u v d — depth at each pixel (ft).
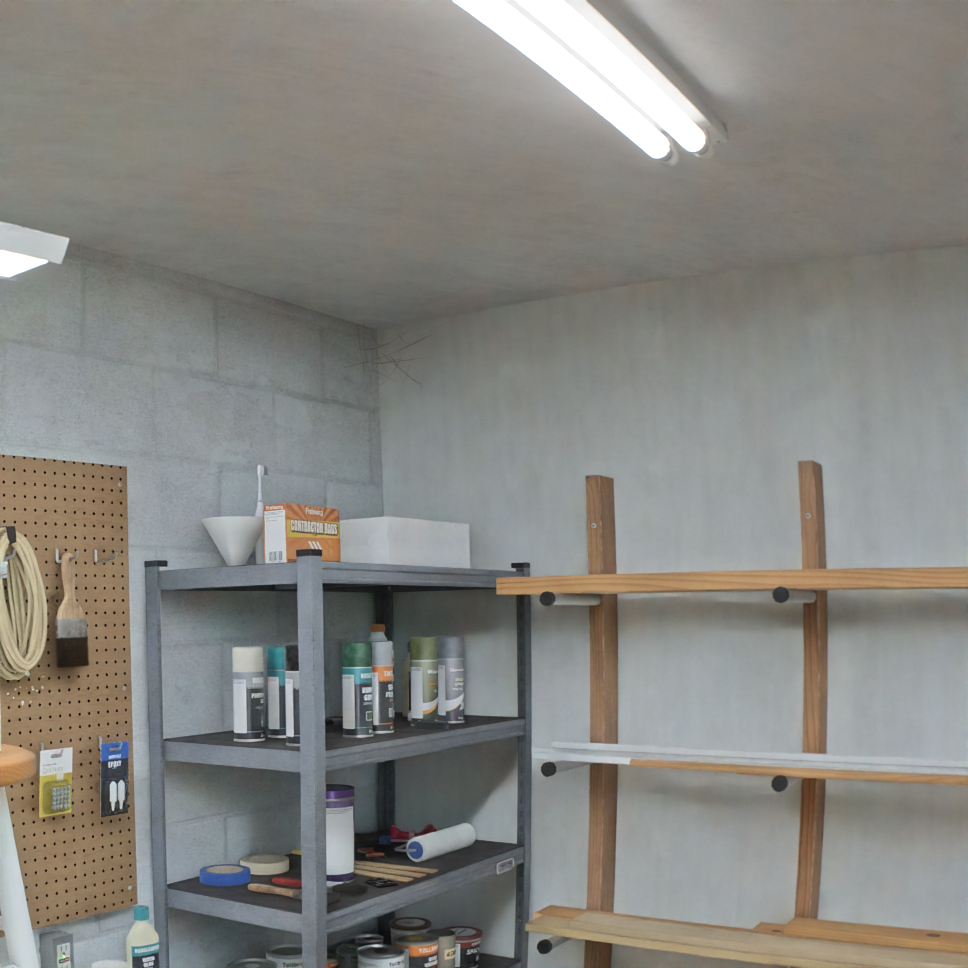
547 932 8.336
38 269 7.430
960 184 5.568
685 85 4.862
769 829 8.009
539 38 4.167
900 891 7.283
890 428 7.177
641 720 8.721
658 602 8.571
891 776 6.390
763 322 7.779
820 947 6.982
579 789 9.124
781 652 7.896
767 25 4.161
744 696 8.118
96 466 7.763
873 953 6.702
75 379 7.692
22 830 7.370
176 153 6.095
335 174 6.435
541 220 7.128
